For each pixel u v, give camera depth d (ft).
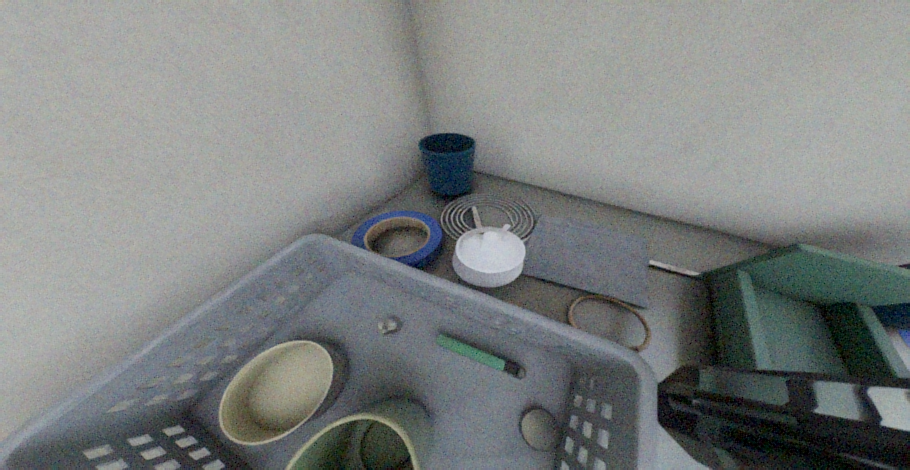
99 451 0.539
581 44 0.720
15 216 0.416
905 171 0.650
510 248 0.669
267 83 0.612
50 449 0.395
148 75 0.456
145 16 0.422
